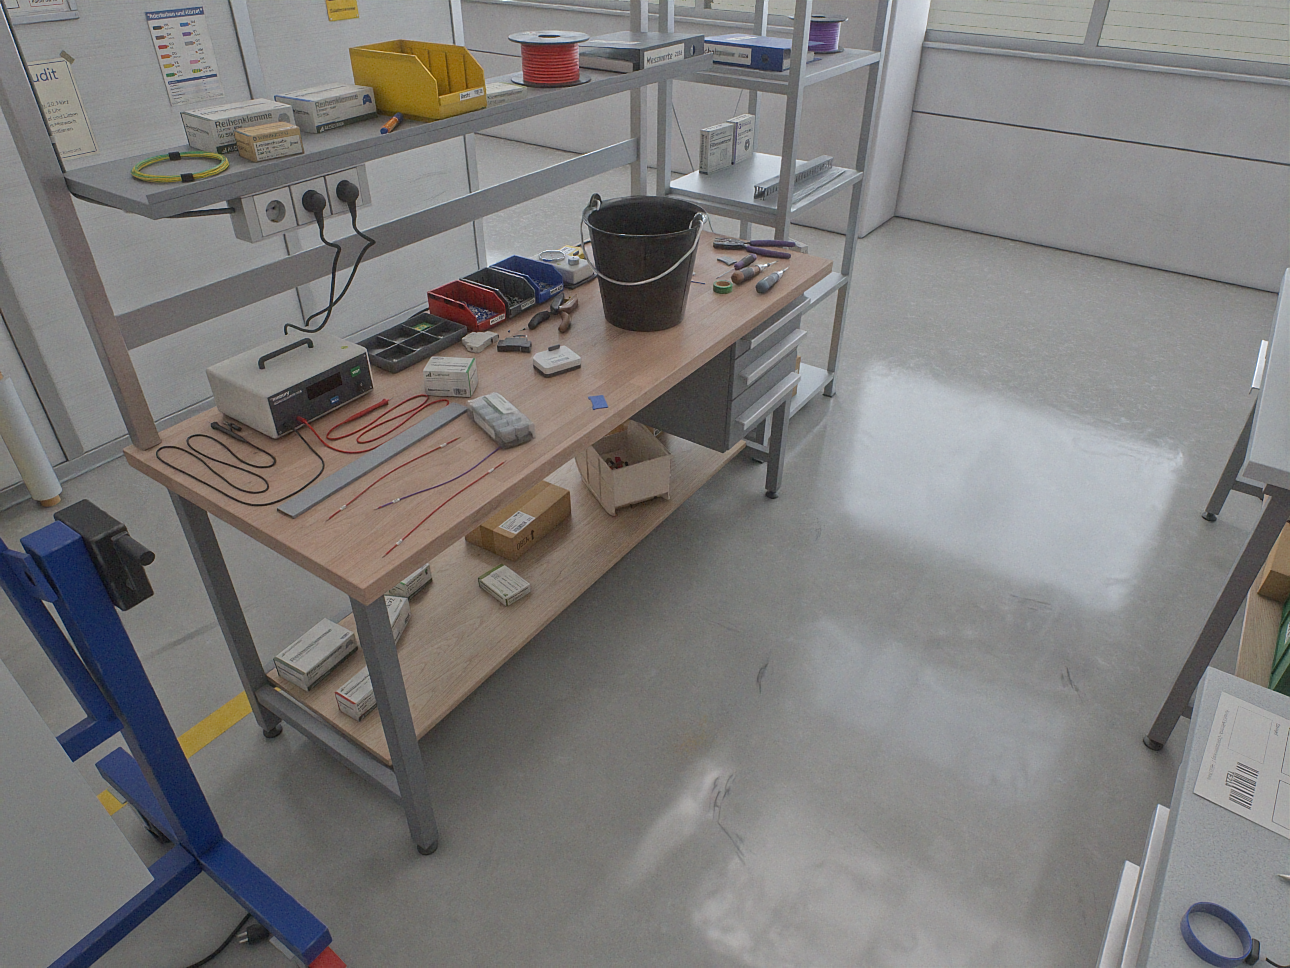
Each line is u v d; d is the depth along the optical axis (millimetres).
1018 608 2638
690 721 2271
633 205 2234
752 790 2101
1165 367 3972
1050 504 3082
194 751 2174
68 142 2803
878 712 2302
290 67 3346
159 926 1810
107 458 3250
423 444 1738
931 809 2062
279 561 2782
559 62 2079
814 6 4857
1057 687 2379
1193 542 2912
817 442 3407
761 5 3087
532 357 2058
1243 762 1125
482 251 4543
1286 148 4394
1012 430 3497
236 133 1519
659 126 2845
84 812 1166
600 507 2706
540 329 2186
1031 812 2057
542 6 6459
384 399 1857
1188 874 997
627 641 2507
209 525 1846
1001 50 4890
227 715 2269
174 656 2439
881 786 2113
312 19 3355
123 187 1390
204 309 1726
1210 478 3229
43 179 1408
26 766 1112
